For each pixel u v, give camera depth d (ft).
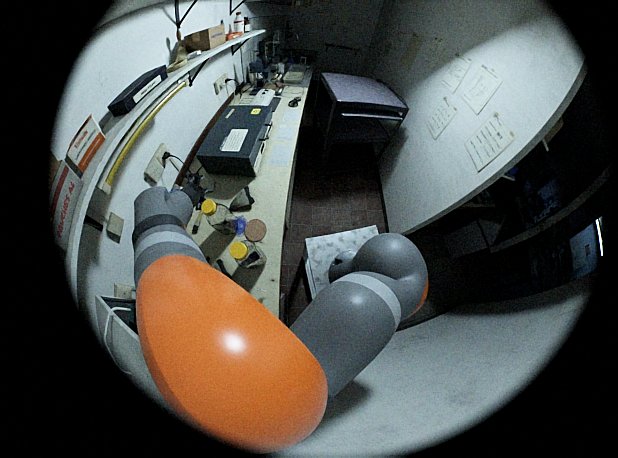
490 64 1.464
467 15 1.381
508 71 1.135
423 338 2.467
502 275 4.913
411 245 1.143
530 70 0.684
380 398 0.744
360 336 0.401
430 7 2.375
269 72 4.777
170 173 1.804
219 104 3.030
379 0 5.253
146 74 0.635
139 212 0.465
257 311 0.228
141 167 1.140
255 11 2.724
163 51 0.876
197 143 2.459
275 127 3.187
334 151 6.284
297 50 7.050
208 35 1.192
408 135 4.635
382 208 6.034
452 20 1.884
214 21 1.542
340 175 6.515
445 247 5.538
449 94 2.784
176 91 1.130
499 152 1.693
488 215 3.941
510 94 1.261
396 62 5.111
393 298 0.582
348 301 0.516
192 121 2.195
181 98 1.706
